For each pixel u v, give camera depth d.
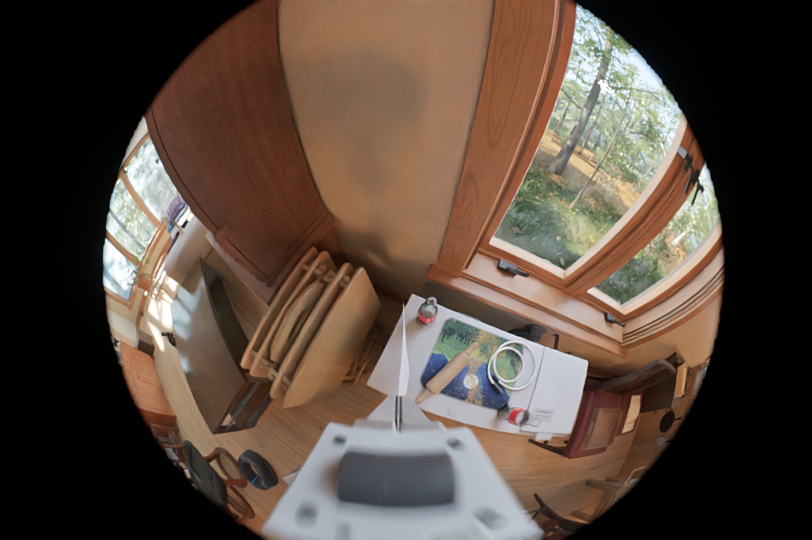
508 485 0.571
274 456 0.600
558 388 0.433
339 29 0.133
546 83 0.148
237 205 0.328
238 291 1.210
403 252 0.738
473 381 0.466
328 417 0.854
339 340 0.556
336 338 0.532
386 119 0.319
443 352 0.509
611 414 0.426
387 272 0.964
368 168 0.457
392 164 0.419
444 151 0.340
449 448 0.055
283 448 0.662
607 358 0.681
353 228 0.749
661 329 0.262
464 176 0.353
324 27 0.121
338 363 0.597
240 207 0.339
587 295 0.598
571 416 0.368
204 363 0.521
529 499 0.430
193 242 0.813
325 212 0.689
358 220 0.685
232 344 0.850
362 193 0.551
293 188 0.494
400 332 0.536
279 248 0.537
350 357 0.691
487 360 0.497
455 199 0.414
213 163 0.208
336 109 0.322
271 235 0.484
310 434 0.770
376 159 0.422
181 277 0.740
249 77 0.148
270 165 0.373
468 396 0.444
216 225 0.284
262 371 0.410
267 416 0.768
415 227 0.584
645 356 0.442
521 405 0.419
